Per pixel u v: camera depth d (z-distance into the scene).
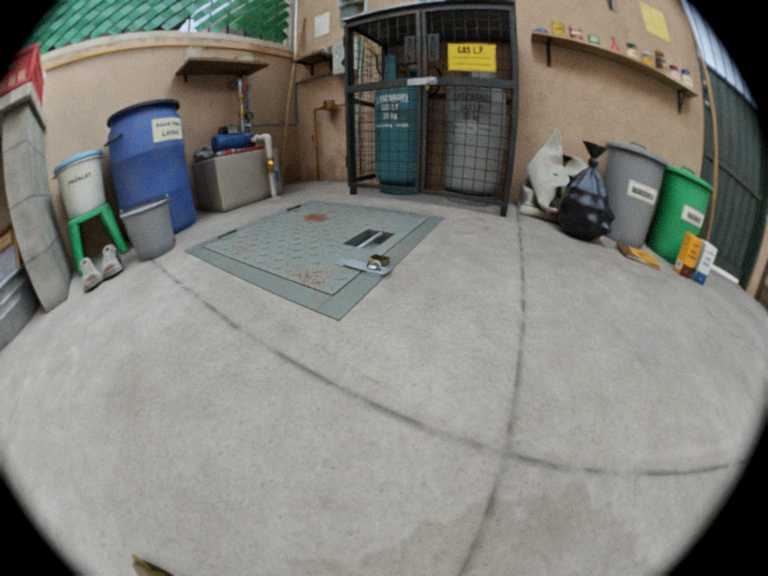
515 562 0.094
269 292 0.489
